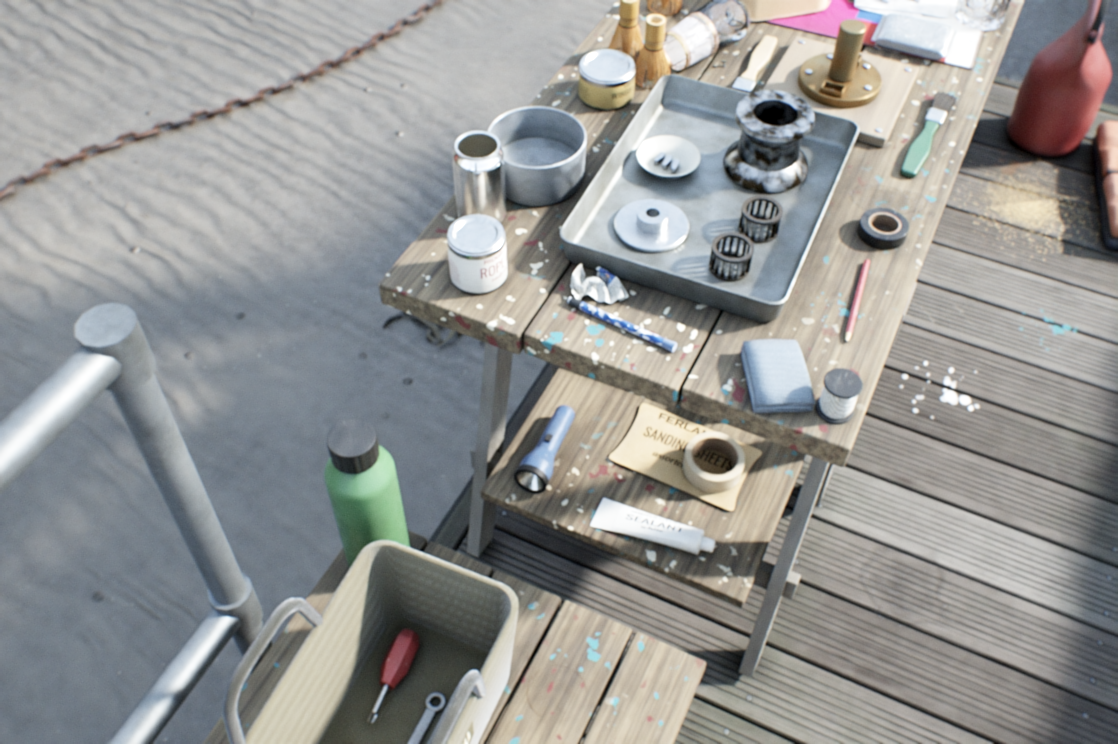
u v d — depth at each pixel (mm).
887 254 1405
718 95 1578
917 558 2035
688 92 1595
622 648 1344
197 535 1185
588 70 1582
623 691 1307
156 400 1023
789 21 1760
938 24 1719
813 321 1326
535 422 1889
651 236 1407
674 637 1917
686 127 1572
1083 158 2809
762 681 1864
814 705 1837
